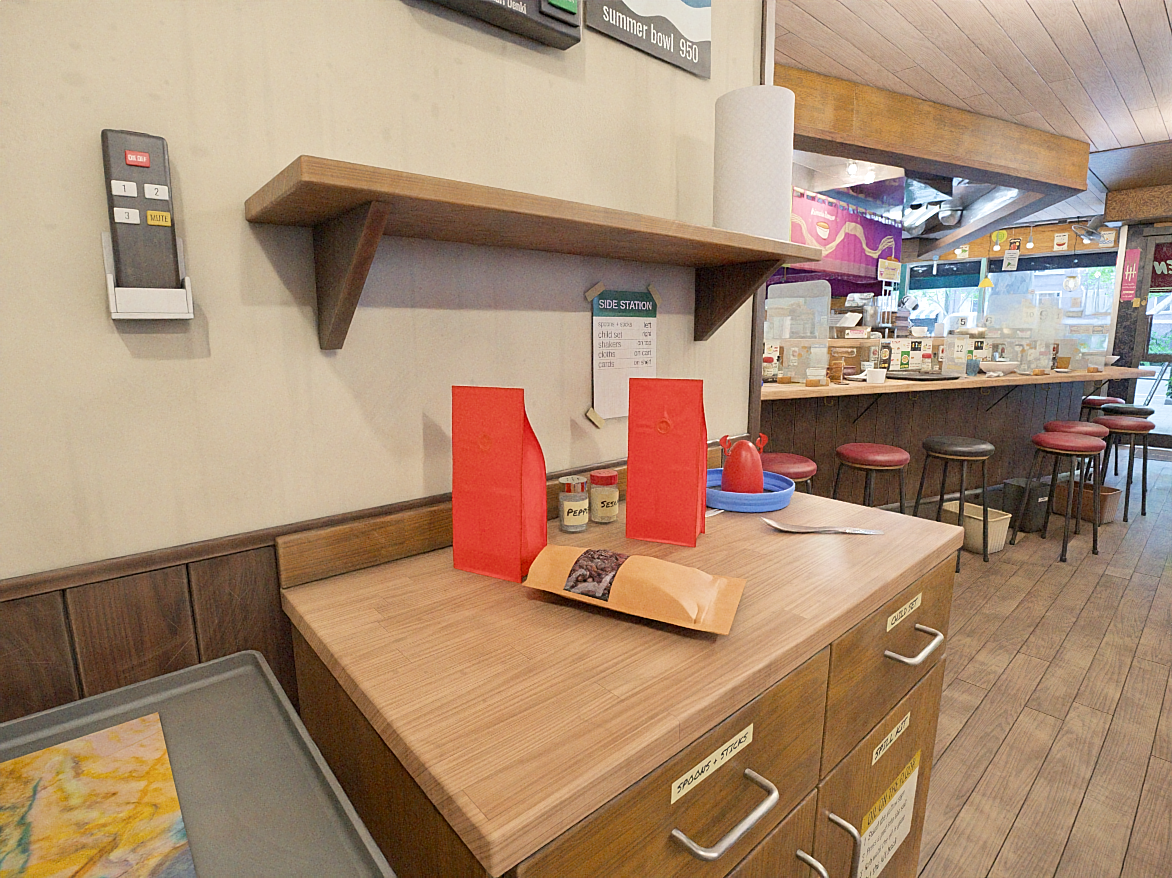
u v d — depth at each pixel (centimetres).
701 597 58.5
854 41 269.9
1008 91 322.5
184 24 55.3
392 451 75.0
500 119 79.1
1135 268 562.5
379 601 63.5
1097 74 296.8
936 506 318.1
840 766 66.8
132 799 43.1
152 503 58.7
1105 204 548.4
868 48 276.5
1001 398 345.2
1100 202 593.5
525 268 84.8
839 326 305.5
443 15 72.0
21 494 51.9
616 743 41.2
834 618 59.5
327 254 62.0
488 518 68.7
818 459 304.7
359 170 47.9
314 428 68.4
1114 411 413.3
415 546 76.5
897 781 81.6
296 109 62.8
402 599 63.9
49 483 53.1
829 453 307.2
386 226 64.6
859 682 67.0
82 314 53.2
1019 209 482.3
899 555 75.4
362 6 65.7
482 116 77.3
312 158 45.4
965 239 643.6
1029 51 274.7
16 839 39.0
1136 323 567.0
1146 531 328.7
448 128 74.4
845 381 283.9
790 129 90.3
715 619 55.5
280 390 65.4
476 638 55.7
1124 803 136.9
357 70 66.3
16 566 52.2
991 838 128.9
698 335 109.7
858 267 530.6
